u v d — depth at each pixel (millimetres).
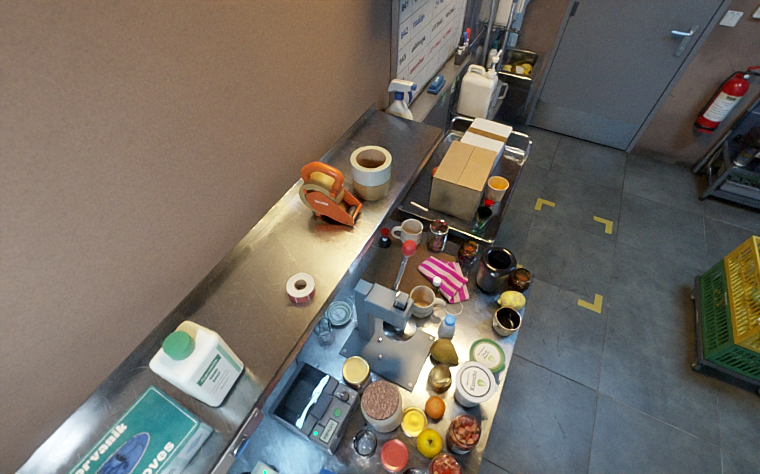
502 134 1819
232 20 597
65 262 497
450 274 1429
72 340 547
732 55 2555
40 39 391
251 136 734
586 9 2751
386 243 1515
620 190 3021
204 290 768
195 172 640
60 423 579
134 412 567
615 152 3342
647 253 2607
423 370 1210
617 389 2009
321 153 1006
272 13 668
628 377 2051
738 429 1886
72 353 554
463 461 1046
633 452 1817
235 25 605
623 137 3274
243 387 647
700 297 2217
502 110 2679
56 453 581
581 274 2490
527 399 1973
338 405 1036
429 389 1172
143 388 645
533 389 2007
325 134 989
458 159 1646
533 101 3411
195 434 557
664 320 2275
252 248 844
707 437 1862
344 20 878
